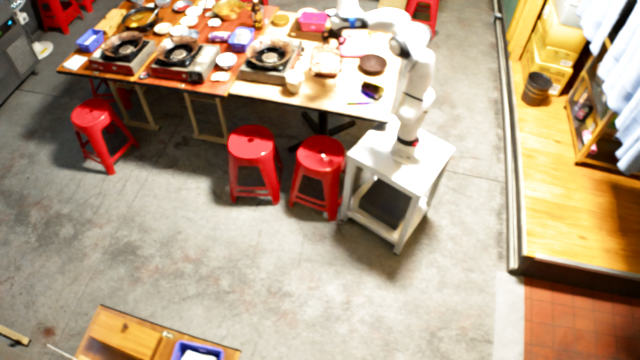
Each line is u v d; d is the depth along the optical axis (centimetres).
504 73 356.4
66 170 295.6
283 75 231.3
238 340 226.1
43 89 352.8
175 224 270.0
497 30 406.7
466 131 325.2
